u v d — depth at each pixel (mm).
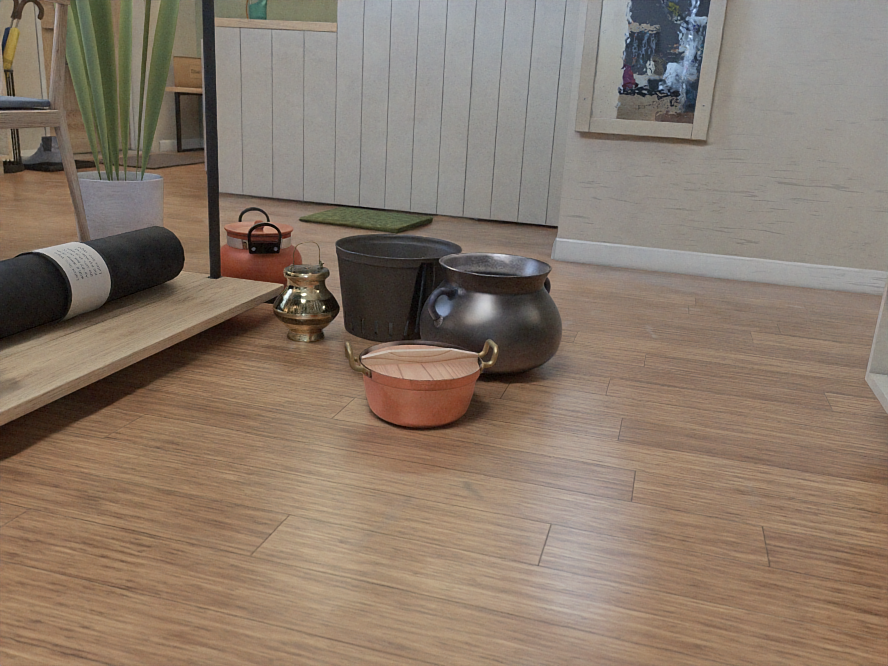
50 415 1263
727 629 844
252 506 1029
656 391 1521
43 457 1127
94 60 2161
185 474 1101
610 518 1051
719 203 2509
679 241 2570
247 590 861
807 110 2378
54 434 1199
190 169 4611
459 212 3409
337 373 1516
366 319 1707
